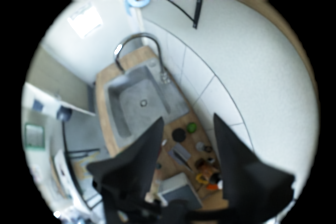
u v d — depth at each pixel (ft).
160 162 1.429
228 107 0.689
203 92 0.990
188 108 1.614
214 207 0.833
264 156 0.388
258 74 0.288
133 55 1.981
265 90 0.285
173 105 1.634
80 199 0.948
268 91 0.265
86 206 0.940
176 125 1.565
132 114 2.189
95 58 3.441
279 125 0.232
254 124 0.468
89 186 3.446
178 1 0.304
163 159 1.441
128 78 2.014
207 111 1.120
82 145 4.202
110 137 1.518
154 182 1.341
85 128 4.484
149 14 0.827
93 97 4.988
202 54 0.663
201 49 0.628
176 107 1.625
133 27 2.915
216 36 0.392
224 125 0.191
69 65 2.150
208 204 0.982
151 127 0.254
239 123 0.622
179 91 1.702
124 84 2.115
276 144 0.263
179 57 1.034
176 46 0.916
